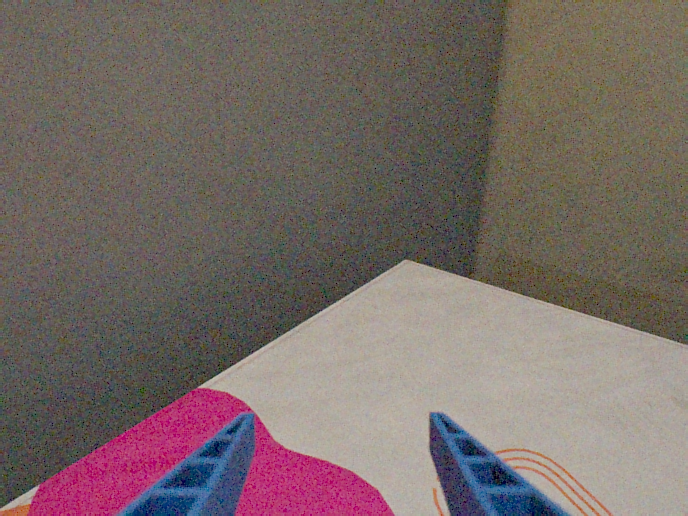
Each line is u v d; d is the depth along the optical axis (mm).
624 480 437
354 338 645
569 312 714
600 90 1237
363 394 542
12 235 523
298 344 631
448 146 1273
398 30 966
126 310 656
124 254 632
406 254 1250
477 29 1225
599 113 1255
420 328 670
